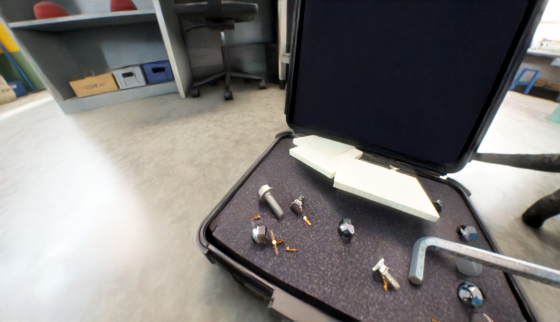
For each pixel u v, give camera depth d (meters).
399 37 0.256
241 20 0.961
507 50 0.193
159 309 0.192
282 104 0.848
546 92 2.560
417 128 0.293
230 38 1.358
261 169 0.311
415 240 0.198
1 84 1.308
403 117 0.299
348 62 0.310
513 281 0.145
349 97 0.333
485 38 0.202
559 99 2.408
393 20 0.251
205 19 0.758
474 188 0.380
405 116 0.296
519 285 0.140
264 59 1.637
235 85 1.226
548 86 2.434
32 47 0.682
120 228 0.281
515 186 0.385
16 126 0.745
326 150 0.315
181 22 1.139
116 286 0.206
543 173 0.438
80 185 0.367
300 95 0.379
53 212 0.297
